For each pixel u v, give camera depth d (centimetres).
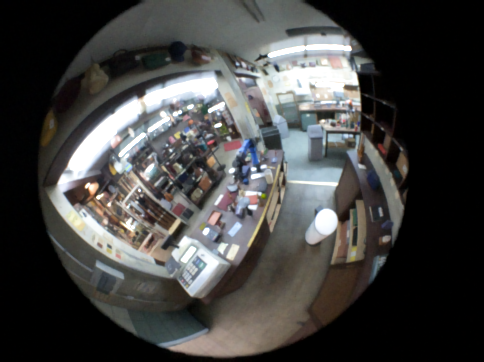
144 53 28.0
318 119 246.5
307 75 158.9
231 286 54.9
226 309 49.0
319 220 65.7
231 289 56.2
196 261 56.5
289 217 136.8
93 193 118.4
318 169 162.3
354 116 67.0
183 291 60.5
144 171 312.0
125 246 85.7
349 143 105.6
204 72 83.8
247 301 55.2
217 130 555.6
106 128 85.8
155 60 35.1
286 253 95.2
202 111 471.9
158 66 44.3
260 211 85.9
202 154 256.9
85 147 54.3
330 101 161.9
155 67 42.8
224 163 379.9
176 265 51.9
